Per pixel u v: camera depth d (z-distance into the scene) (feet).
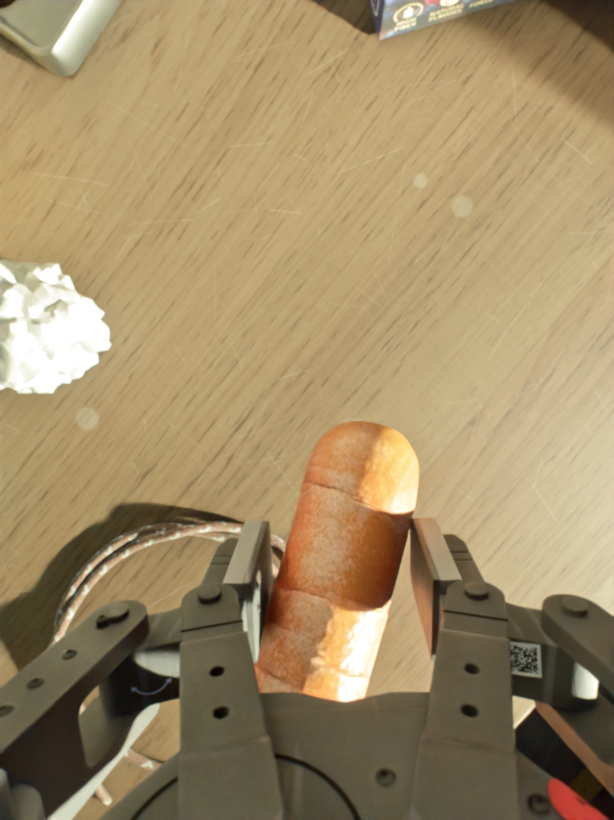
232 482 0.894
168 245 0.849
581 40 0.803
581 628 0.337
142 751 0.956
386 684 0.932
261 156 0.831
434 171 0.829
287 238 0.845
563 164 0.825
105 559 0.914
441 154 0.826
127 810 0.233
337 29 0.807
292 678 0.431
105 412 0.883
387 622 0.919
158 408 0.881
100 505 0.902
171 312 0.862
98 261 0.854
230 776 0.216
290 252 0.847
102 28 0.801
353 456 0.487
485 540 0.898
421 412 0.874
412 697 0.294
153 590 0.919
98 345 0.839
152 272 0.855
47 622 0.929
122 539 0.892
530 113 0.816
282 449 0.886
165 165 0.835
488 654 0.293
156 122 0.827
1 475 0.899
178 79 0.819
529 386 0.866
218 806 0.204
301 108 0.821
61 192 0.842
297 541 0.484
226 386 0.875
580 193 0.829
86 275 0.857
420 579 0.466
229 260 0.850
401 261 0.846
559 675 0.350
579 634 0.331
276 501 0.896
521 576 0.905
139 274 0.855
